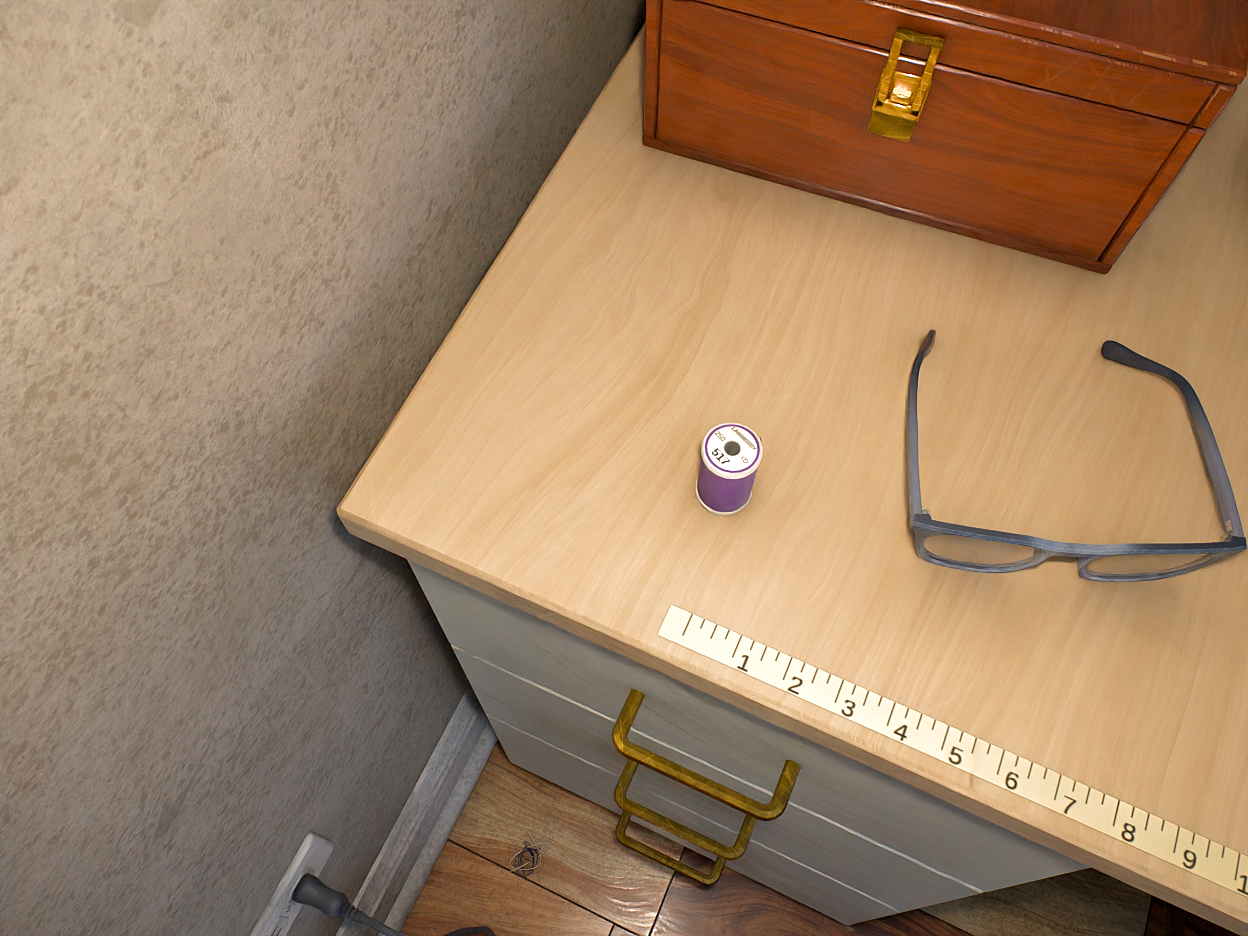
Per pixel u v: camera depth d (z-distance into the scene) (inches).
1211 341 21.50
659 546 19.45
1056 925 43.70
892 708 18.09
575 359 21.29
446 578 22.26
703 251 22.53
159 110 14.45
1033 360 21.29
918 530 17.93
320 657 27.18
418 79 20.58
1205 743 17.87
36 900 19.26
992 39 18.41
